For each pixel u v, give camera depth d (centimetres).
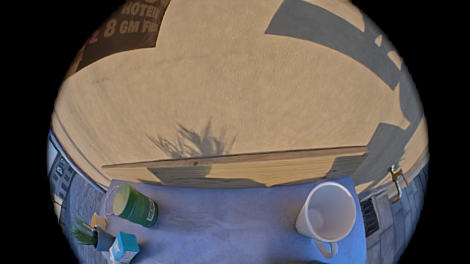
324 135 15.9
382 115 9.2
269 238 18.9
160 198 28.6
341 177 22.2
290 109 13.5
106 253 13.0
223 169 21.0
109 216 24.9
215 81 11.4
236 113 14.7
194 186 28.2
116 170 28.8
